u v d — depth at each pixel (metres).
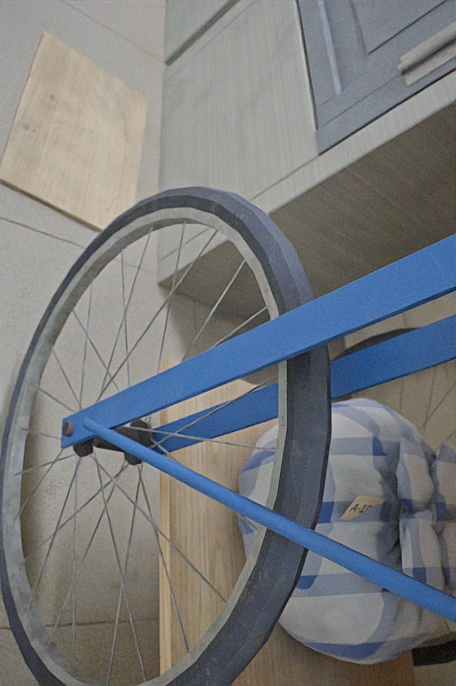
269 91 1.060
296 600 0.597
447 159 0.855
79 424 0.586
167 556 0.599
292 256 0.493
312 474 0.414
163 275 1.153
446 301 1.131
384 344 0.462
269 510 0.377
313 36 1.009
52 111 1.100
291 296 0.466
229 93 1.160
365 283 0.367
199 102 1.240
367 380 0.465
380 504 0.600
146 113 1.303
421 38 0.816
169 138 1.293
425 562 0.572
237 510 0.394
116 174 1.170
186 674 0.440
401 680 0.795
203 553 0.630
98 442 0.591
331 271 1.145
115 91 1.252
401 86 0.818
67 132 1.111
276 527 0.364
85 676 0.568
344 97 0.906
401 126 0.803
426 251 0.339
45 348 0.818
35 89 1.087
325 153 0.904
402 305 0.342
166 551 0.603
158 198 0.661
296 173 0.942
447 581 0.611
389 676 0.780
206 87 1.236
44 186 1.029
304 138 0.951
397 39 0.877
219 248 1.057
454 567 0.627
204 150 1.169
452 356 0.416
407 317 1.189
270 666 0.640
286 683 0.648
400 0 0.890
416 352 0.439
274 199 0.965
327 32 0.996
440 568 0.600
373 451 0.628
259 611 0.407
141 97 1.309
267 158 1.009
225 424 0.573
